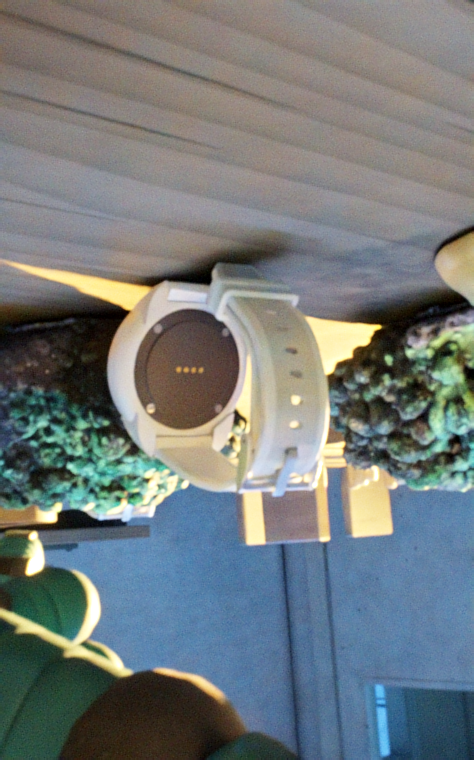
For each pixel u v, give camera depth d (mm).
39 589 174
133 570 3236
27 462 344
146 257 292
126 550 3230
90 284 318
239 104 194
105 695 111
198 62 176
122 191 237
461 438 388
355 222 274
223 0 156
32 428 340
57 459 342
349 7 161
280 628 3618
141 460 340
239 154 219
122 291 329
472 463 388
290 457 277
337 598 3494
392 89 192
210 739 107
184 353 321
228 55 174
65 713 111
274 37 169
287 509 811
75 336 352
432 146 223
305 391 278
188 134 207
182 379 322
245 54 174
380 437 382
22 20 158
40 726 111
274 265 311
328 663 3493
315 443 282
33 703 112
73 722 110
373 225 277
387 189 249
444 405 362
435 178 243
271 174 233
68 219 254
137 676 113
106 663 120
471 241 285
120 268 302
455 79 190
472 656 3116
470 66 185
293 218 266
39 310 347
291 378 277
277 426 274
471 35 173
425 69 185
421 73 186
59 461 342
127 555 3230
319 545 3549
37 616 171
